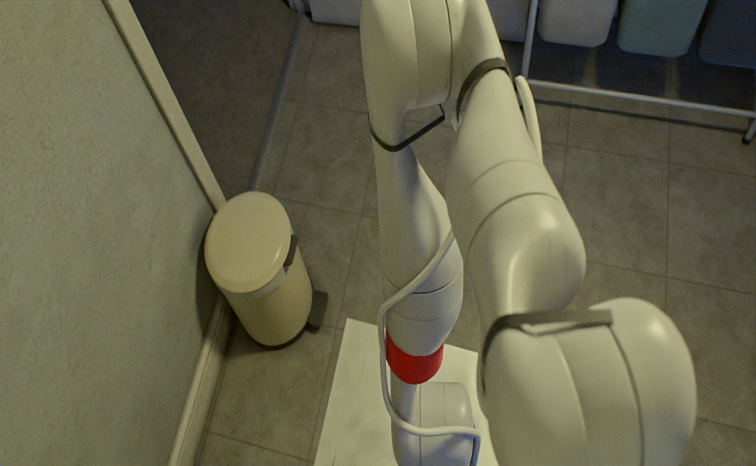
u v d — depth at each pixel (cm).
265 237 168.4
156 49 251.9
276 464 184.1
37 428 121.6
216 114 235.9
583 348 30.1
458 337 191.8
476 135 41.2
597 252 196.8
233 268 166.6
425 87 52.7
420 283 61.7
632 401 29.0
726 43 181.4
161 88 146.8
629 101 216.1
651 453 29.6
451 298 65.3
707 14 182.1
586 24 189.5
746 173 200.8
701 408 175.7
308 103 232.8
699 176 202.4
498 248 35.5
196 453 188.2
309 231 212.2
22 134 108.9
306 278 191.9
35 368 119.1
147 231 150.9
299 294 185.6
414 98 53.3
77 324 129.7
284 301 178.9
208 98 239.3
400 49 50.7
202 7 257.6
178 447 177.6
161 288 160.4
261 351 197.9
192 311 178.4
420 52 51.0
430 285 63.1
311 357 195.1
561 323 31.1
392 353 70.6
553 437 28.9
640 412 29.1
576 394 29.2
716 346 181.6
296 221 214.3
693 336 183.5
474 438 83.8
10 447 115.1
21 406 116.6
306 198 217.3
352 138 224.5
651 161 206.5
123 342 146.8
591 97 218.6
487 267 35.5
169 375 170.1
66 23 116.1
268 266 166.3
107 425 144.6
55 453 127.8
